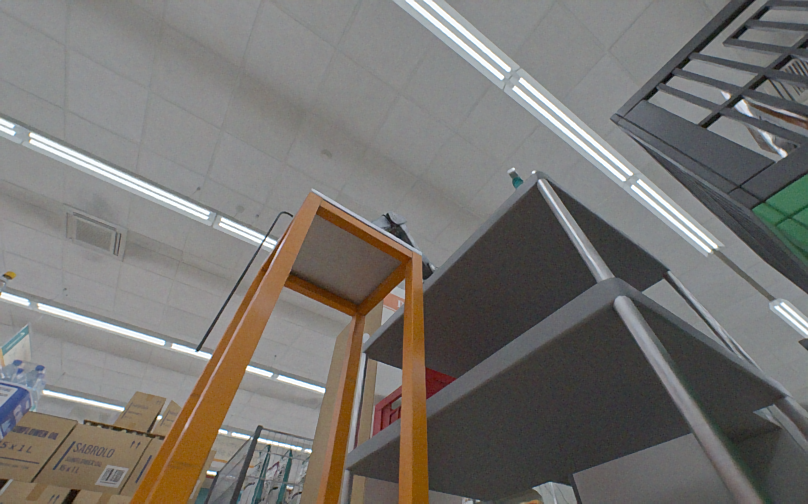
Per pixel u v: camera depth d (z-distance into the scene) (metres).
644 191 3.078
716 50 2.609
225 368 0.417
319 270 0.943
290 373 5.190
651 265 0.883
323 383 5.390
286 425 6.926
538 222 0.793
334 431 0.741
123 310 4.573
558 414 0.658
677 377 0.351
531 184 0.739
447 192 3.411
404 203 3.493
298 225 0.675
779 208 0.300
